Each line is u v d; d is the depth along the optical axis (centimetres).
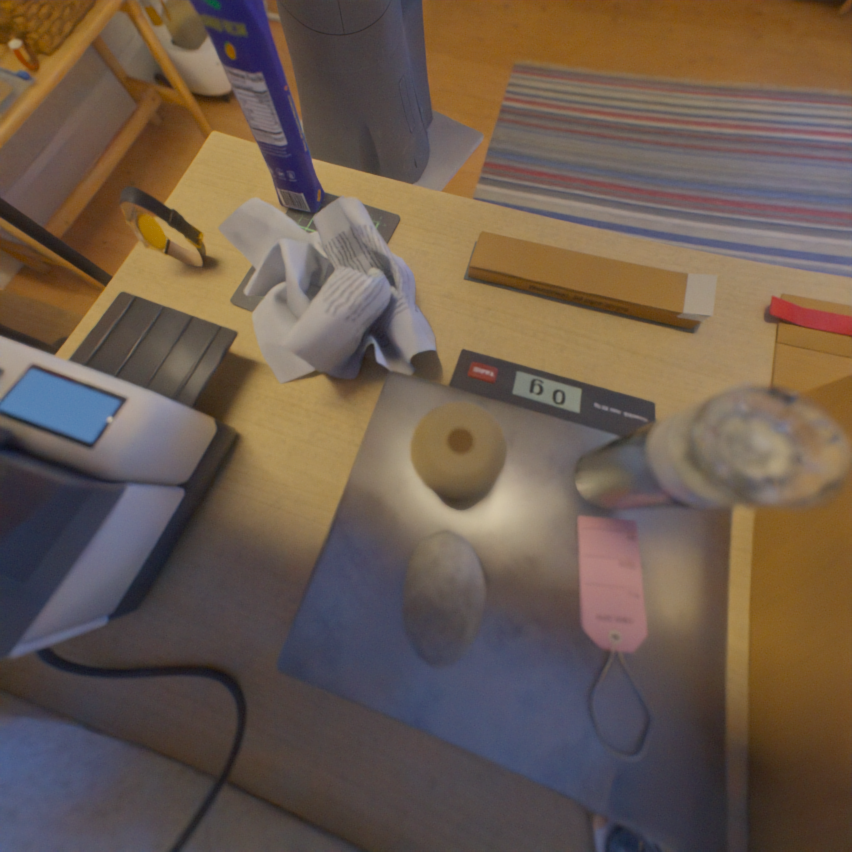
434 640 20.9
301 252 28.9
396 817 24.1
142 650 27.3
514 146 159.3
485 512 25.7
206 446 27.8
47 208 148.2
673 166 153.1
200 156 41.9
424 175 62.0
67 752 24.4
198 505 30.3
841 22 172.3
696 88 164.7
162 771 24.8
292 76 175.4
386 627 23.7
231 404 32.9
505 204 150.2
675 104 162.7
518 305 35.2
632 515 25.3
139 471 22.8
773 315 33.1
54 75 111.7
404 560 24.9
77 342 35.1
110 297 36.6
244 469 31.1
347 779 24.7
